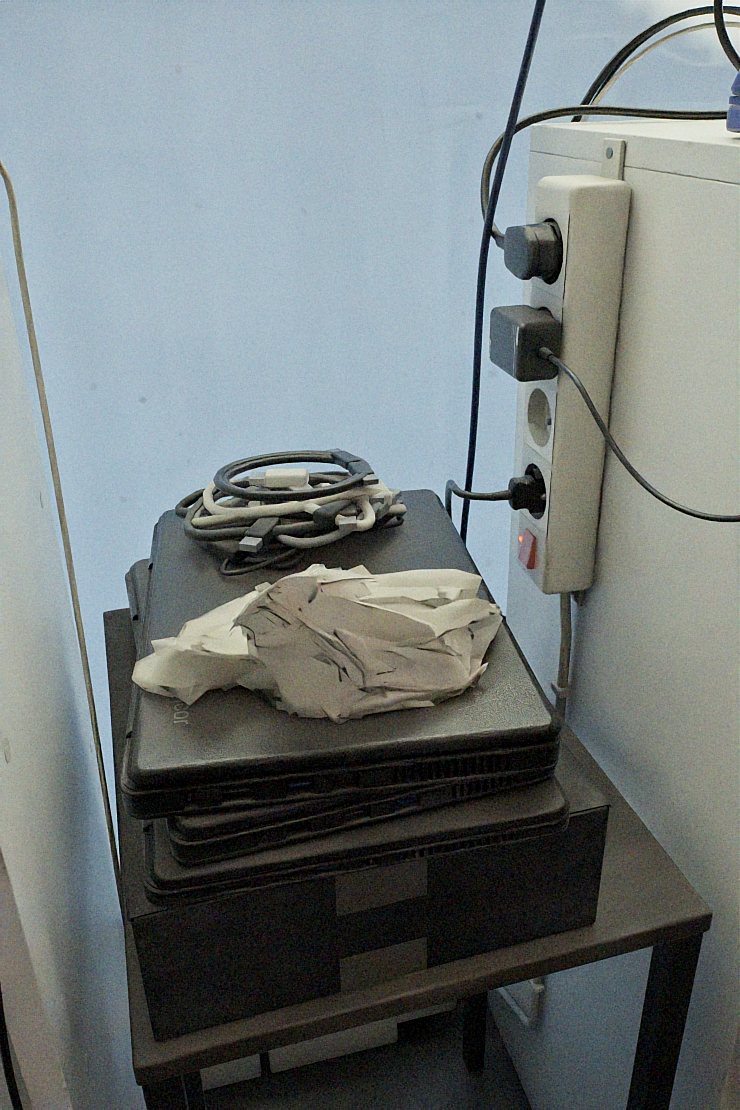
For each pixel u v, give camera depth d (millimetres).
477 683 476
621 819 611
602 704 701
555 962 521
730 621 525
